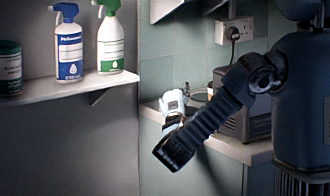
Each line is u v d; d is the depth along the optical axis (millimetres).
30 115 3025
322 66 2503
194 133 2554
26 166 3066
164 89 3315
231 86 2509
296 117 2535
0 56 2762
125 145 3289
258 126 2876
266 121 2891
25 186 3084
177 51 3306
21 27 2923
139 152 3325
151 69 3258
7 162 3019
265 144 2894
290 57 2523
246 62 2518
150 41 3224
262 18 3508
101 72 3025
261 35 3527
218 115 2537
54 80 2974
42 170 3108
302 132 2534
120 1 2990
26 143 3044
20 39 2932
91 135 3190
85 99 3137
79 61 2943
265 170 2895
